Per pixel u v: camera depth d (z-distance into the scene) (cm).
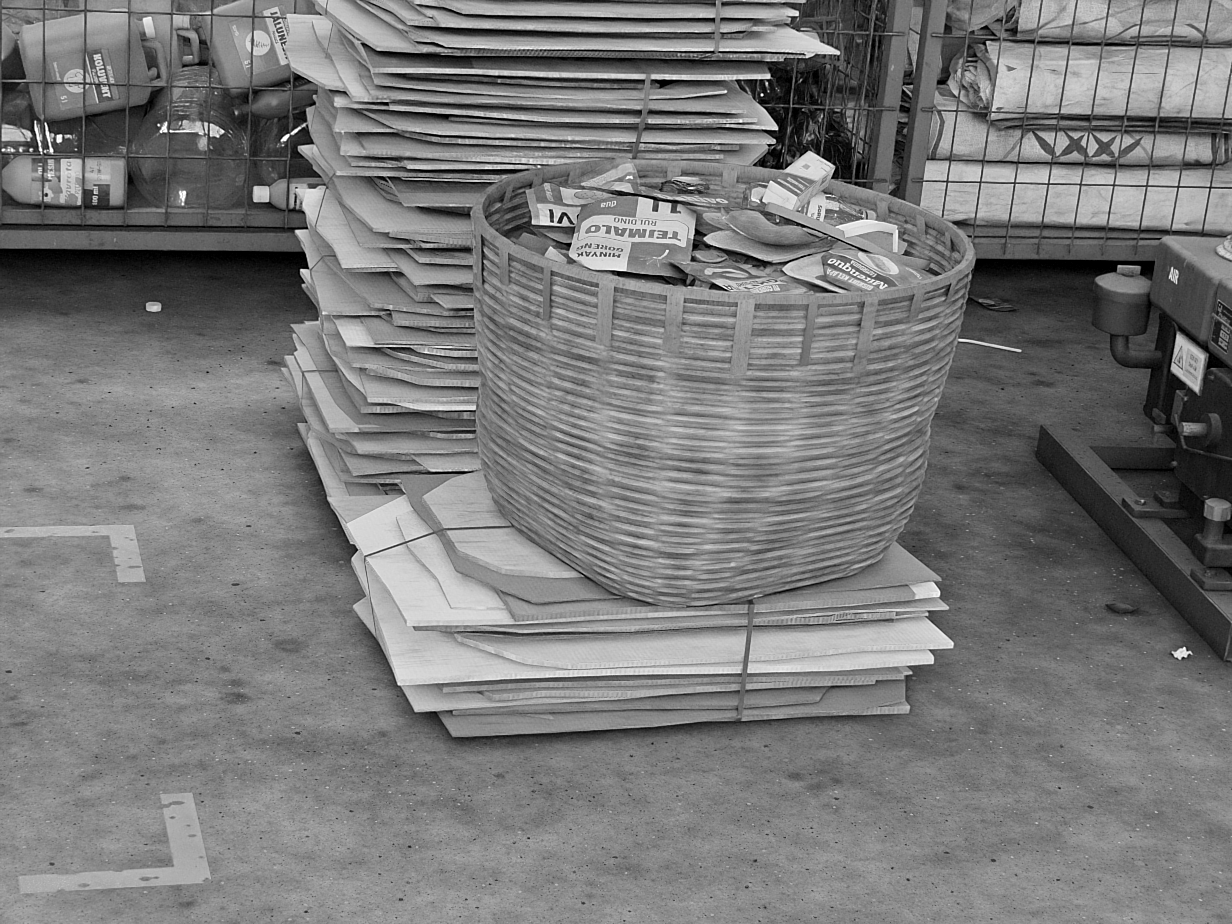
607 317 327.1
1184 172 579.5
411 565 362.6
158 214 504.2
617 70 385.9
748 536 340.2
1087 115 550.6
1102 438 496.3
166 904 301.8
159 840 315.9
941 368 353.3
